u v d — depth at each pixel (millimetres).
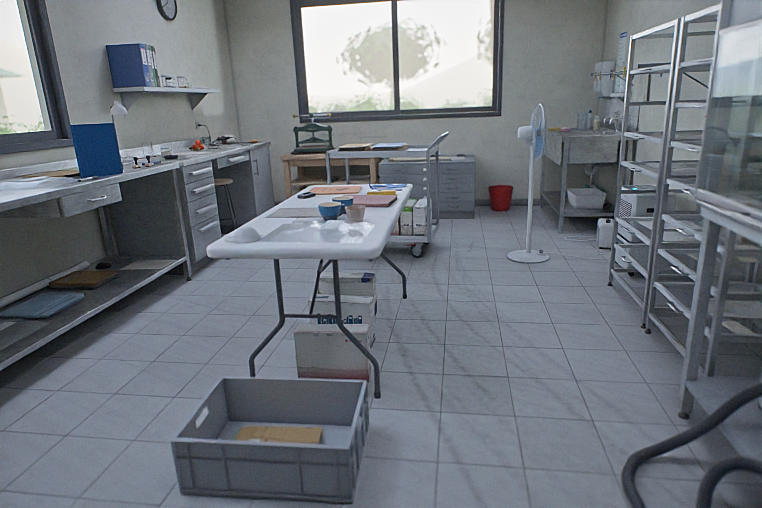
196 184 3904
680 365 2370
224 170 4995
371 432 1982
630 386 2217
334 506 1625
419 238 4049
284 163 5645
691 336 1888
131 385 2395
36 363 2647
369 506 1620
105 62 3876
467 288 3437
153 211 3841
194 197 3875
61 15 3446
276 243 1973
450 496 1646
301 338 2295
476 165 5908
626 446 1844
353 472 1647
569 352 2531
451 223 5246
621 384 2235
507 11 5401
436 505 1612
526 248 4020
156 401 2255
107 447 1959
